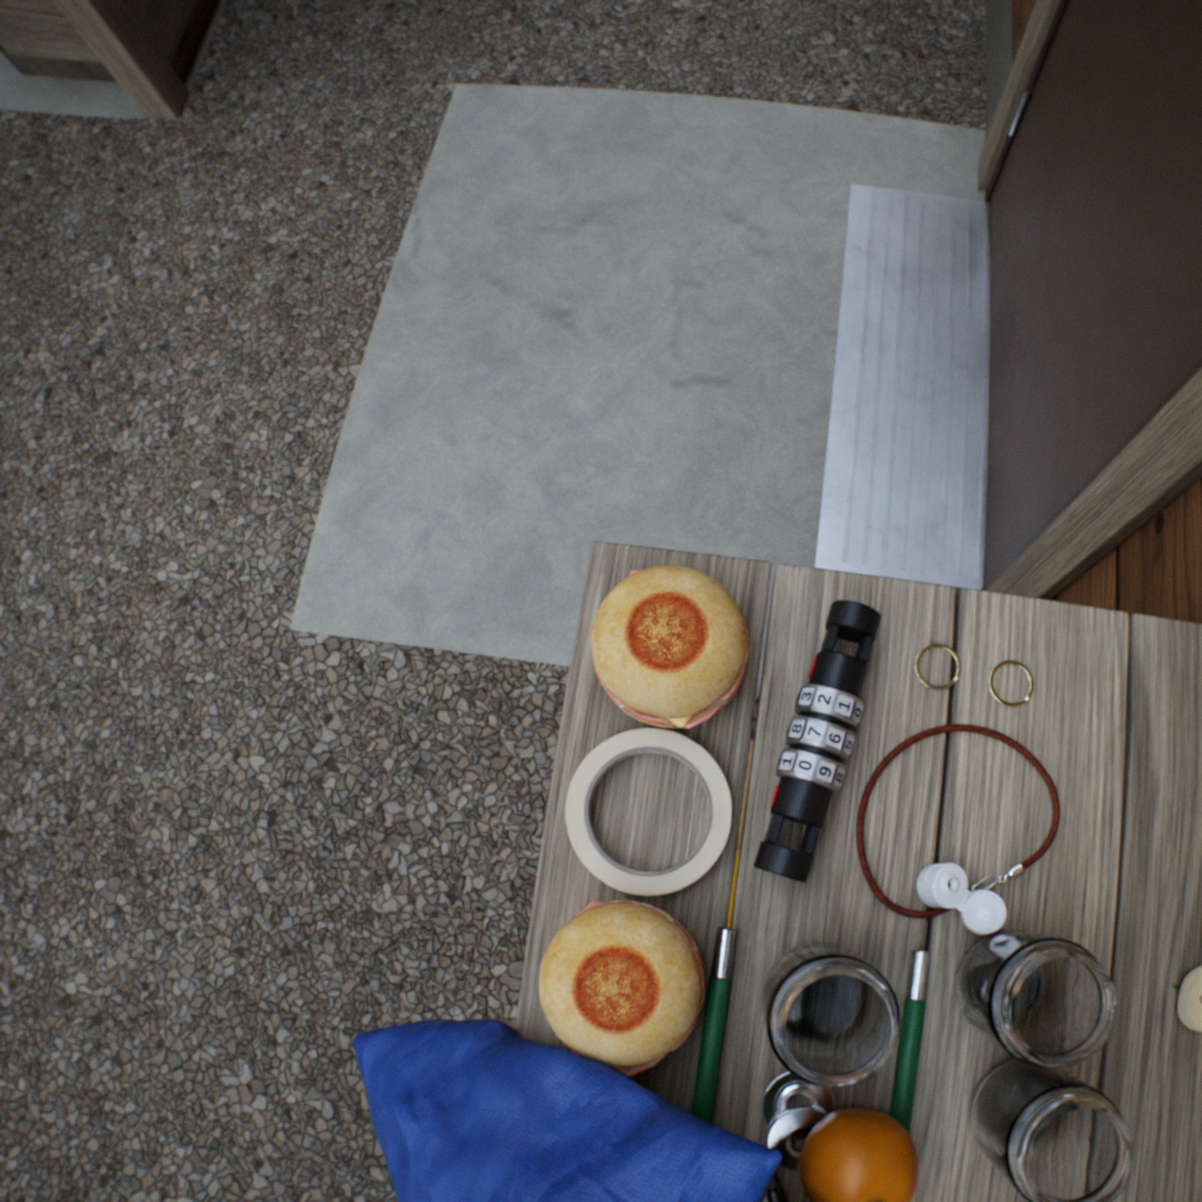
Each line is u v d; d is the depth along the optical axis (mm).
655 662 498
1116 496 870
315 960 1357
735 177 1684
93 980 1345
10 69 1795
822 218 1660
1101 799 539
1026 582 1159
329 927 1369
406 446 1553
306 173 1708
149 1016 1332
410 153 1714
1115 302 958
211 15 1826
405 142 1721
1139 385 877
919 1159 492
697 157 1697
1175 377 790
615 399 1569
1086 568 978
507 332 1604
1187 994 493
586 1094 441
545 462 1543
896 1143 440
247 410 1578
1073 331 1105
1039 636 563
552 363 1588
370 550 1510
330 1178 1278
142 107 1725
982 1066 504
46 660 1471
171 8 1679
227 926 1368
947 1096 500
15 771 1425
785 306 1612
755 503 1523
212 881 1384
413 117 1738
